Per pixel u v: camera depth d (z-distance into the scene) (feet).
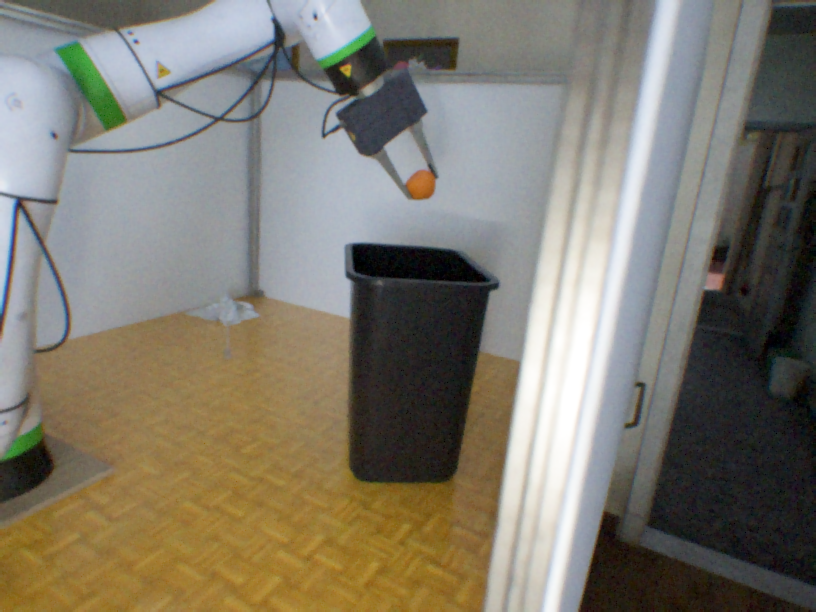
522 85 4.785
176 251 5.700
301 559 2.465
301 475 3.107
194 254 5.924
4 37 3.948
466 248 5.347
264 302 6.563
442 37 7.003
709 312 20.682
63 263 4.660
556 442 0.790
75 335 4.886
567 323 0.770
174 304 5.814
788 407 12.061
